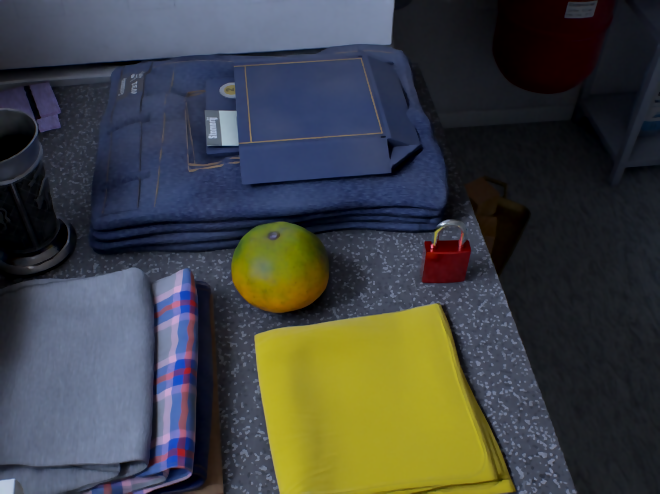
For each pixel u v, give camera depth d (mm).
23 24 795
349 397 549
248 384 563
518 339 594
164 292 578
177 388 514
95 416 506
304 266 572
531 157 2152
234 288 629
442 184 666
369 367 568
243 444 528
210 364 553
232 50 852
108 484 491
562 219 1975
